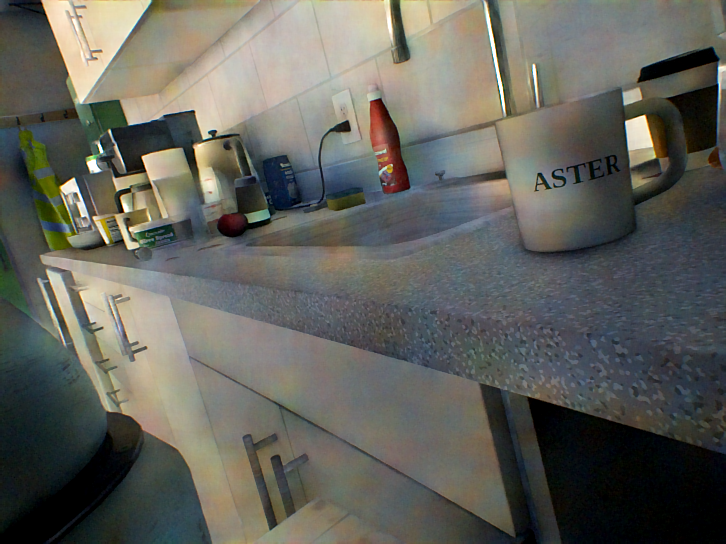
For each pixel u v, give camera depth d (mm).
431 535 523
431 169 1251
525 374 295
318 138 1622
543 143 383
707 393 220
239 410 930
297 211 1448
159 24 1629
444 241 551
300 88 1616
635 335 243
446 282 401
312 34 1486
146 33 1684
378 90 1219
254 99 1870
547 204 395
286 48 1611
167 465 152
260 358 765
